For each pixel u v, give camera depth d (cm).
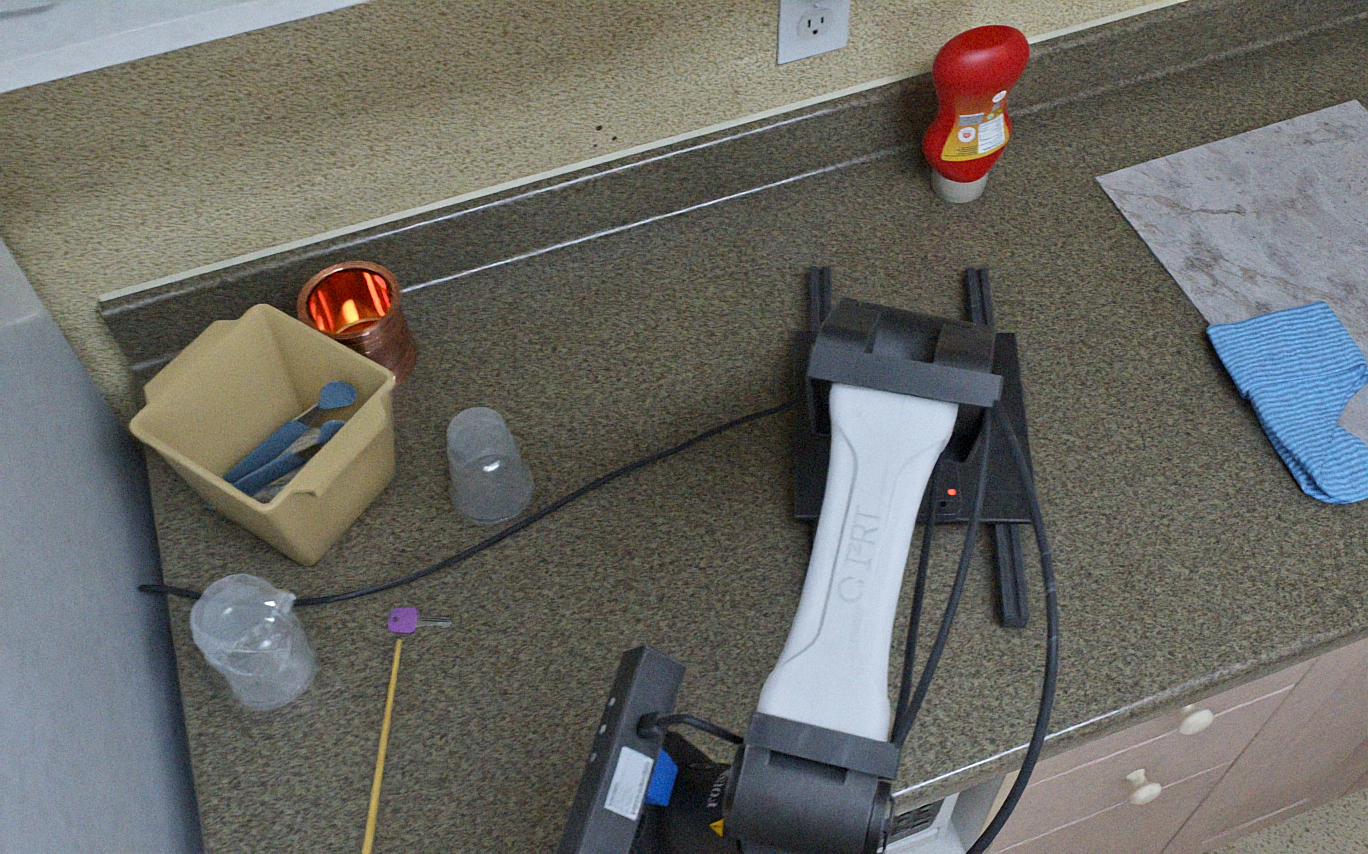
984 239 128.8
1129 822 142.2
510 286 127.6
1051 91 138.0
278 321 109.7
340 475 106.0
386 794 98.8
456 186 122.9
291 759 100.7
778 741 65.9
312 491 99.4
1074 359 119.9
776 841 66.3
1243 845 185.1
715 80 123.7
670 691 74.7
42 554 88.6
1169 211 129.6
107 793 86.6
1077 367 119.3
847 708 65.9
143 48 66.8
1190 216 129.1
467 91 115.0
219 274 119.6
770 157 131.2
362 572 109.9
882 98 130.4
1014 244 128.3
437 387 120.9
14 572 82.2
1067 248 127.7
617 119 123.3
